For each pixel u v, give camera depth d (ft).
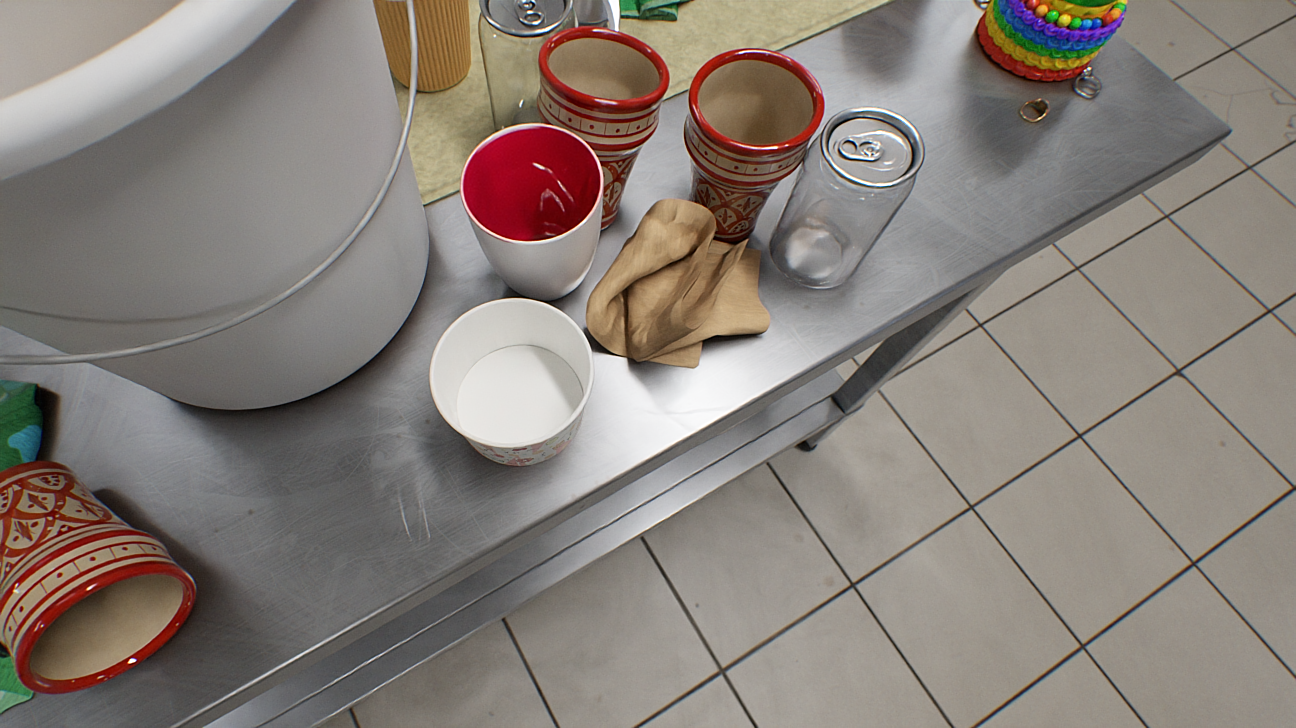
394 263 1.300
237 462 1.399
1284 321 4.947
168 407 1.443
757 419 3.755
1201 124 1.792
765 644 4.046
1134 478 4.470
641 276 1.423
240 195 0.853
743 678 3.965
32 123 0.583
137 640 1.233
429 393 1.464
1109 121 1.791
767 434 3.722
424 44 1.627
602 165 1.398
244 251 0.932
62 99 0.587
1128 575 4.226
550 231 1.577
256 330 1.101
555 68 1.386
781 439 3.712
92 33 1.330
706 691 3.936
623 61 1.422
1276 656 4.060
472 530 1.351
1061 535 4.317
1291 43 6.057
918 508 4.373
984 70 1.856
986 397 4.679
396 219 1.242
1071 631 4.099
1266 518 4.378
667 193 1.679
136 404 1.445
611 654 4.006
